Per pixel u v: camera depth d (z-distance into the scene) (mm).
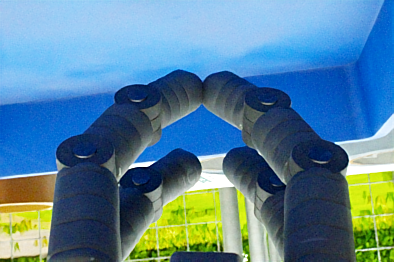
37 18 289
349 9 312
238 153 258
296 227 175
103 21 299
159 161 255
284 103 220
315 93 408
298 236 171
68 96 423
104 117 211
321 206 177
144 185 241
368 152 498
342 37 353
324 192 182
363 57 379
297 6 302
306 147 200
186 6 290
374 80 361
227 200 2083
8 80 376
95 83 398
